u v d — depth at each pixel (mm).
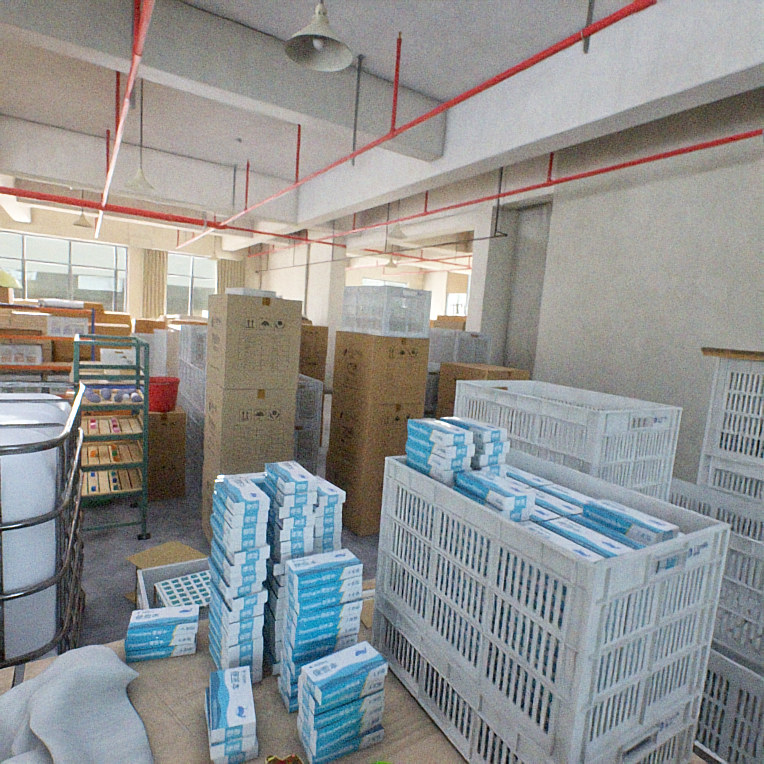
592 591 731
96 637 2349
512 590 920
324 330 5881
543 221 6305
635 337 4737
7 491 1399
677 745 984
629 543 915
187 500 4087
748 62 2795
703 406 4219
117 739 944
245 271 13706
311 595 1055
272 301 2990
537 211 6388
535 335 6416
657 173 4556
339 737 957
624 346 4833
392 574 1217
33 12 3294
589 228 5167
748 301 3934
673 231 4433
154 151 7374
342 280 10107
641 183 4687
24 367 7160
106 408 3171
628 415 1406
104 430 3366
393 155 5980
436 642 1065
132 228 12183
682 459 4366
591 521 1009
